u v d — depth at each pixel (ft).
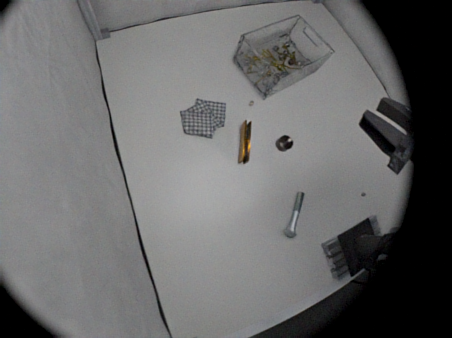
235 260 1.665
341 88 2.264
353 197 1.860
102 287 0.779
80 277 0.646
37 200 0.545
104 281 0.818
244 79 2.231
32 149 0.596
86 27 2.031
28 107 0.635
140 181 1.844
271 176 1.901
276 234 1.739
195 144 1.973
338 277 1.538
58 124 0.844
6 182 0.442
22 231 0.444
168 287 1.582
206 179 1.871
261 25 2.517
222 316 1.521
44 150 0.667
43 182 0.605
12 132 0.516
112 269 0.950
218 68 2.263
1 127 0.473
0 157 0.444
